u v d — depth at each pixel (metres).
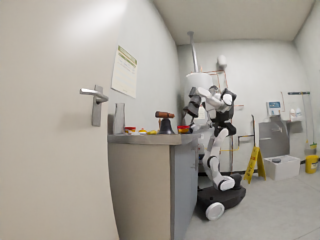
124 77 0.985
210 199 1.071
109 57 0.496
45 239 0.124
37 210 0.152
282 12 1.212
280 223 0.528
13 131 0.147
